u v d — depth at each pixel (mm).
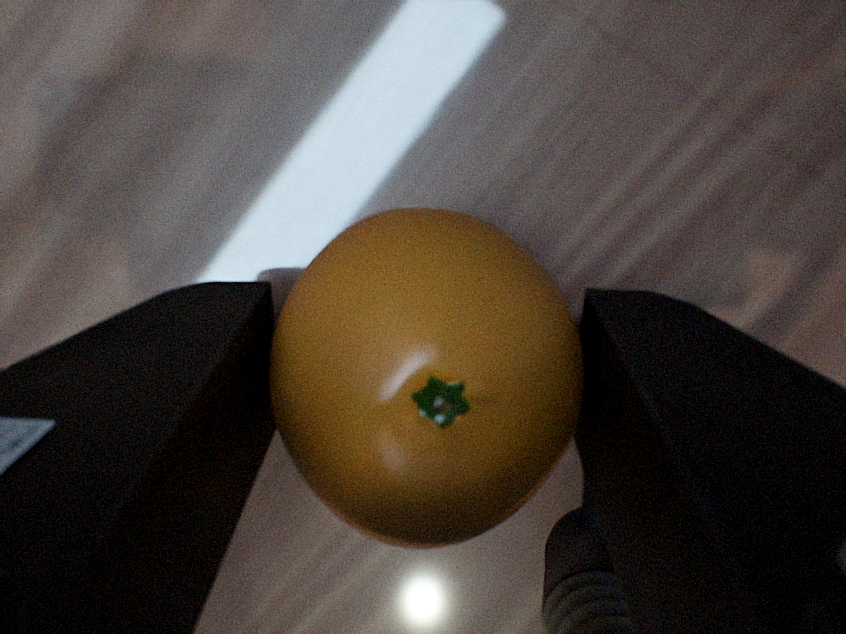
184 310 102
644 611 78
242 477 99
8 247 138
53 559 55
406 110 134
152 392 80
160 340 92
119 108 135
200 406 80
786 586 54
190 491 78
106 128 135
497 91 133
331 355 91
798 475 67
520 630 144
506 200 135
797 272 135
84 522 59
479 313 90
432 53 132
